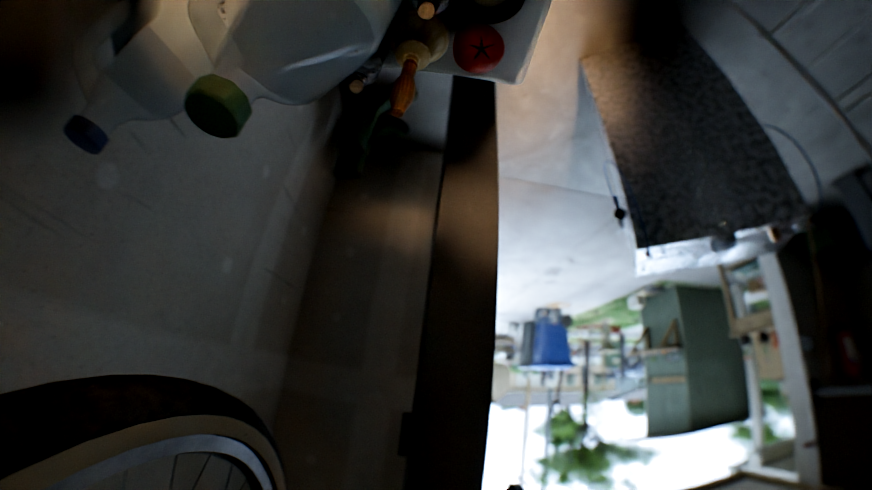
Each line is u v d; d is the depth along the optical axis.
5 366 0.155
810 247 1.441
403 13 0.313
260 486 0.263
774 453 1.848
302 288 1.207
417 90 1.262
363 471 0.909
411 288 1.268
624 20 0.806
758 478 1.100
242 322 0.748
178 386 0.156
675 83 0.705
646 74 0.783
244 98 0.158
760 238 0.485
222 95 0.143
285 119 0.860
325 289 1.234
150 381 0.135
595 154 1.455
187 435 0.151
